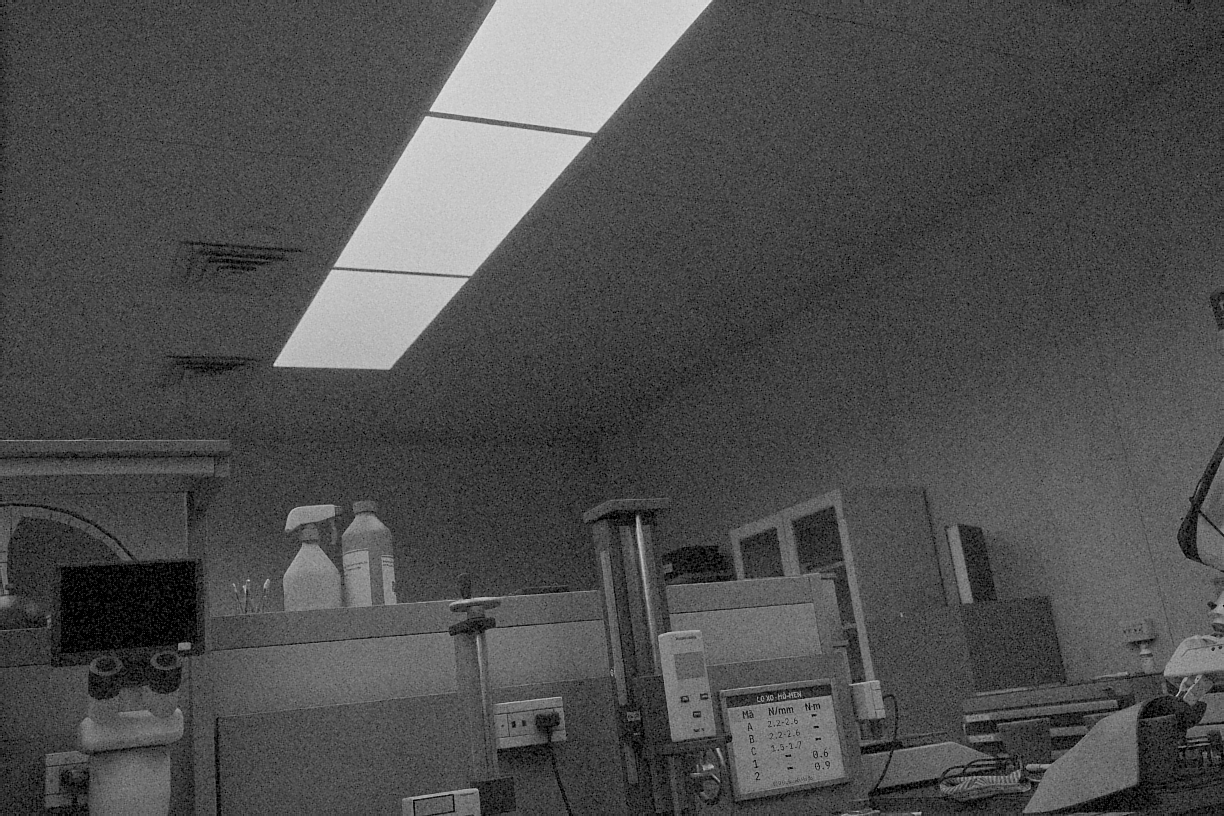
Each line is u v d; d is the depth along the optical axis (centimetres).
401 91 352.9
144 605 141.5
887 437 535.6
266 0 303.8
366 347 553.6
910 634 453.1
